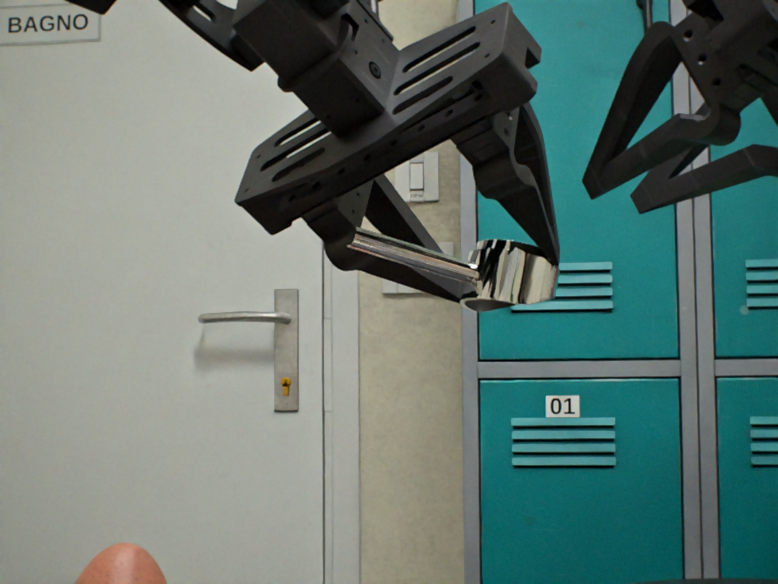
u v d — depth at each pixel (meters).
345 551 2.017
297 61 0.520
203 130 2.115
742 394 1.517
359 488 2.024
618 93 0.519
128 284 2.108
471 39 0.522
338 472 2.028
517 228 1.565
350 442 2.030
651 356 1.533
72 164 2.136
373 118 0.535
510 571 1.531
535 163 0.564
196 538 2.059
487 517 1.540
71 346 2.110
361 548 2.027
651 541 1.515
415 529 2.020
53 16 2.160
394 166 0.547
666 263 1.540
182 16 0.508
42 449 2.101
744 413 1.515
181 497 2.068
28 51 2.162
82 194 2.130
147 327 2.098
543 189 0.568
